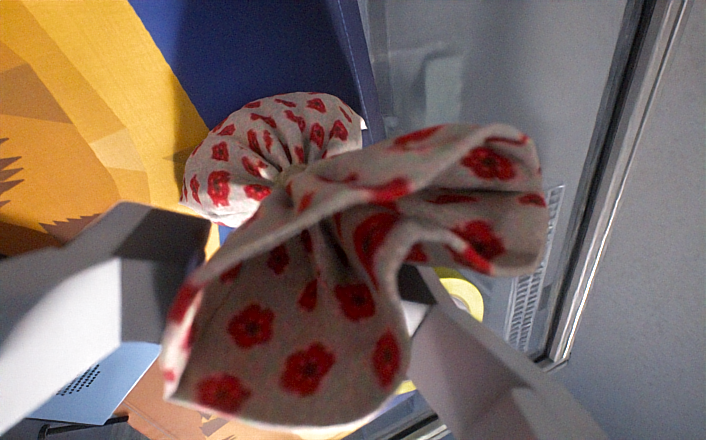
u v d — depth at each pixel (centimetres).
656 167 34.0
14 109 11.2
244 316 5.8
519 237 5.3
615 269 41.7
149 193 14.1
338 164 5.4
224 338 5.2
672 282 35.8
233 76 13.4
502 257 5.5
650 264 37.5
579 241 30.8
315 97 10.9
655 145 33.5
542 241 5.0
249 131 9.6
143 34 11.7
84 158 12.6
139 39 11.7
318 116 9.9
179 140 13.6
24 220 12.7
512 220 5.5
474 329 5.2
